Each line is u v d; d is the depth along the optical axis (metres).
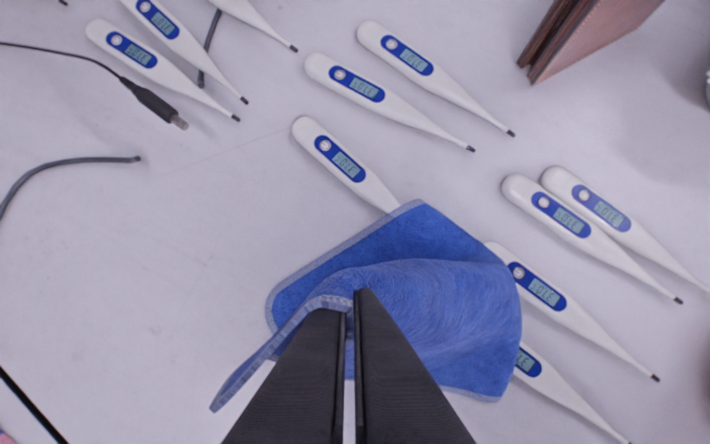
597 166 0.328
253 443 0.075
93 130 0.339
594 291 0.312
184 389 0.305
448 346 0.247
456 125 0.335
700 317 0.308
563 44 0.286
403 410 0.083
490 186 0.327
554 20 0.288
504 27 0.349
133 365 0.308
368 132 0.336
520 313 0.277
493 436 0.296
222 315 0.313
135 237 0.324
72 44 0.353
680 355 0.303
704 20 0.348
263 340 0.310
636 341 0.305
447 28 0.350
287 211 0.326
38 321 0.314
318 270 0.316
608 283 0.313
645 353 0.304
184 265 0.320
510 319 0.266
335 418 0.083
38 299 0.317
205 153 0.335
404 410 0.083
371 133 0.335
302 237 0.322
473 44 0.347
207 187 0.330
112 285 0.318
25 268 0.321
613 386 0.300
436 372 0.292
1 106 0.344
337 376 0.095
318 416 0.081
